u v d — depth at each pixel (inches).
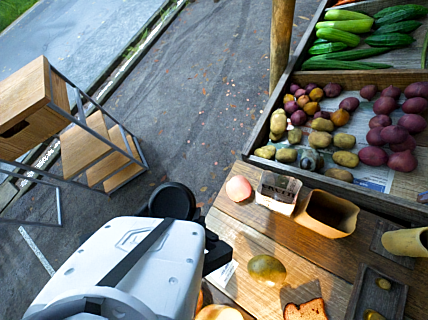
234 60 83.13
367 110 26.28
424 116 22.89
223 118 70.64
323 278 18.08
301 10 85.22
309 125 29.08
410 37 27.30
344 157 22.81
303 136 28.61
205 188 60.18
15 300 61.59
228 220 22.89
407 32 28.57
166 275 4.57
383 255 17.36
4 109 38.57
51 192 78.81
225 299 19.51
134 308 3.47
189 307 4.18
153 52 104.54
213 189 59.35
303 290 18.10
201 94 79.53
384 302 15.93
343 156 22.91
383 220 18.73
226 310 16.45
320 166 24.13
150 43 106.54
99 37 126.79
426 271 16.37
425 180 19.91
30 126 38.76
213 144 66.78
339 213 19.41
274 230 21.02
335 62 29.74
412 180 20.38
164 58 99.07
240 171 25.23
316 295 17.68
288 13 25.00
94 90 103.24
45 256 65.80
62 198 75.59
